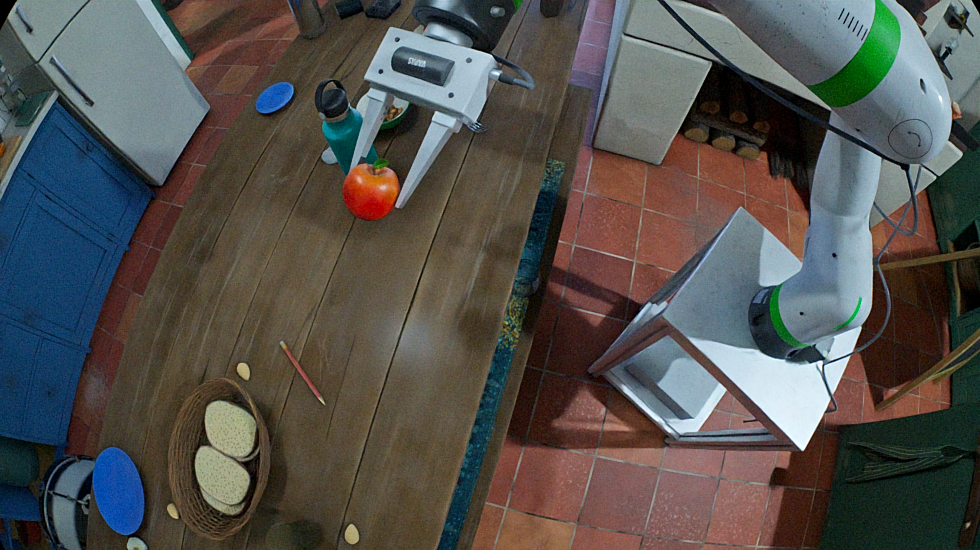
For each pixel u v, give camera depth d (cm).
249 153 87.1
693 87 126.2
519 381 99.5
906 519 76.0
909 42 18.3
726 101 166.9
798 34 22.8
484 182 82.2
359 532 60.4
